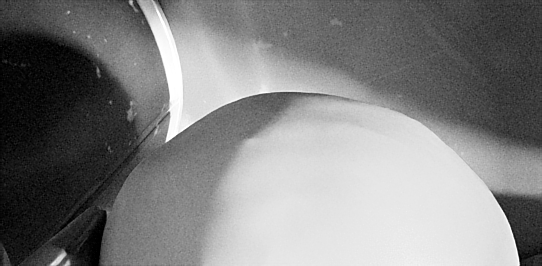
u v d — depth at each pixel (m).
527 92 0.136
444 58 0.140
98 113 0.152
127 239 0.093
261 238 0.080
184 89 0.182
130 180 0.103
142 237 0.090
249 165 0.084
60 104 0.143
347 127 0.087
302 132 0.087
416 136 0.089
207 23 0.166
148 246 0.089
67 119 0.145
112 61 0.156
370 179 0.081
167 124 0.182
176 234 0.086
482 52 0.136
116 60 0.157
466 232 0.082
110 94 0.155
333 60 0.154
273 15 0.155
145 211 0.092
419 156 0.085
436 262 0.078
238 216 0.082
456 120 0.147
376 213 0.079
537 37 0.129
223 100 0.178
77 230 0.103
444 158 0.088
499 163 0.148
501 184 0.151
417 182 0.082
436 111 0.148
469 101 0.143
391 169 0.082
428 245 0.079
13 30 0.139
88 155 0.151
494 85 0.138
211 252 0.082
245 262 0.080
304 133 0.087
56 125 0.142
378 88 0.152
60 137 0.143
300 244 0.078
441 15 0.136
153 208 0.091
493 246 0.084
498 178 0.150
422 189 0.082
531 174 0.146
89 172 0.152
